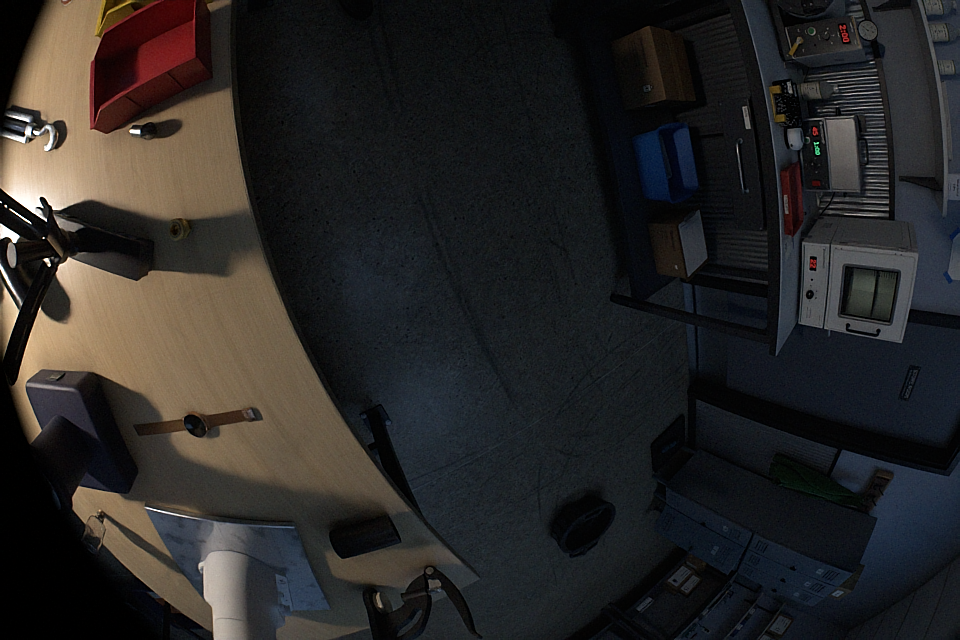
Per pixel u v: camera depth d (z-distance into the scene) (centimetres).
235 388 28.6
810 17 76.4
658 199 152.7
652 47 124.7
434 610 117.6
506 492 145.8
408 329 115.6
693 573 257.5
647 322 197.2
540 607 171.4
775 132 85.9
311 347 93.8
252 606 14.5
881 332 84.4
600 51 137.7
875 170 103.6
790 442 171.6
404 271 113.8
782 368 181.2
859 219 108.5
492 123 129.4
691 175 159.6
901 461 101.8
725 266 174.9
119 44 11.2
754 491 180.3
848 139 83.8
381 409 108.8
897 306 78.1
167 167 22.0
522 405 148.3
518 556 153.7
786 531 137.9
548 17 139.4
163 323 22.2
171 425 20.8
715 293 211.0
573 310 161.8
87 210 13.0
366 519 38.9
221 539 20.6
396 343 113.0
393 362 112.4
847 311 104.1
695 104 167.0
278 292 33.2
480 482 136.5
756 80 81.6
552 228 150.8
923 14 51.4
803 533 130.1
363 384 105.3
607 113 142.5
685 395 237.8
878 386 126.8
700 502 188.5
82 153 11.2
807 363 165.5
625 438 198.3
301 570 28.5
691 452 238.2
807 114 114.2
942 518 67.8
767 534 142.4
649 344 200.8
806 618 151.6
